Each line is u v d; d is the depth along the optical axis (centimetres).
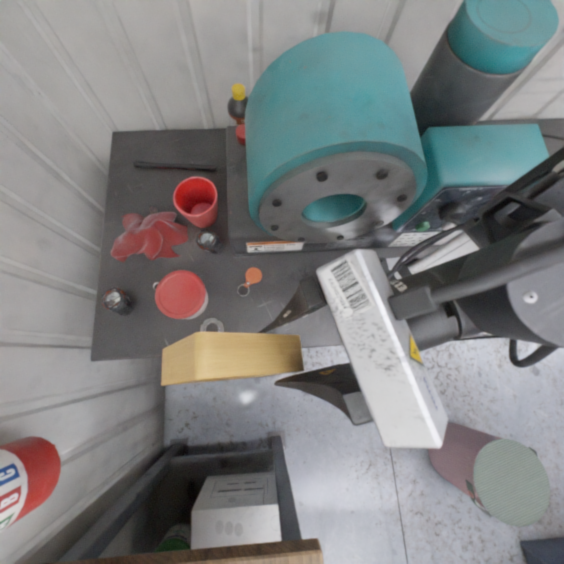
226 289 69.3
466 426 143.0
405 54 66.2
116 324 66.4
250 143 42.4
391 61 37.1
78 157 82.4
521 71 42.3
